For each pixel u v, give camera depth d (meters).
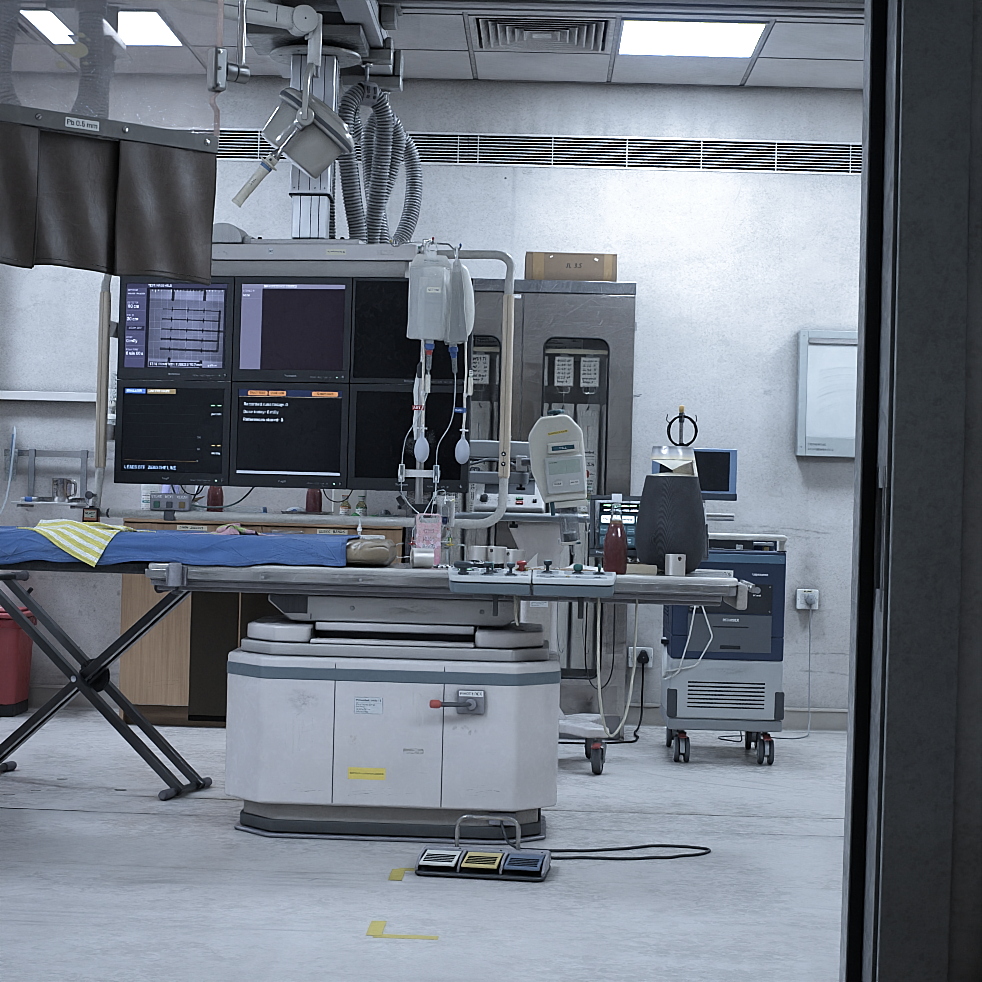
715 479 7.761
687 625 7.327
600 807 6.218
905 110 1.727
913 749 1.724
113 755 7.093
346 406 6.630
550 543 7.193
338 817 5.532
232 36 7.758
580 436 6.891
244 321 6.698
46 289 8.517
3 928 4.270
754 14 6.743
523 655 5.554
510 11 6.775
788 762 7.417
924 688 1.724
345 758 5.495
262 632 5.603
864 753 1.788
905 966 1.723
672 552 5.752
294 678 5.498
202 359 6.722
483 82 8.471
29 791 6.197
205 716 6.172
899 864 1.723
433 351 6.584
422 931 4.376
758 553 7.321
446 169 8.473
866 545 1.789
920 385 1.726
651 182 8.449
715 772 7.093
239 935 4.281
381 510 8.472
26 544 5.594
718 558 7.320
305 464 6.656
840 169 8.426
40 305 8.517
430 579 5.517
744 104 8.440
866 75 1.810
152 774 6.653
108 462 8.505
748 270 8.436
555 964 4.098
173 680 7.985
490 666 5.486
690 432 8.438
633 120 8.453
